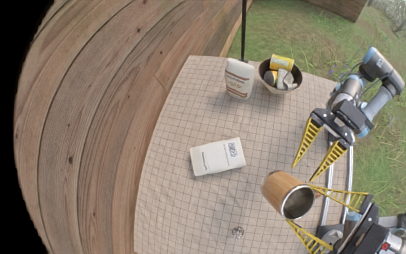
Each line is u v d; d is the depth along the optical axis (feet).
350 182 1.847
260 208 1.788
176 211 1.716
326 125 1.052
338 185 1.893
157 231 1.571
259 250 1.565
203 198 1.808
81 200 0.740
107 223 1.087
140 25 1.249
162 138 2.068
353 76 1.078
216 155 1.746
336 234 1.429
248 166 1.981
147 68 1.769
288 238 1.630
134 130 1.806
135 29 1.202
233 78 1.869
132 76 1.510
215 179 1.905
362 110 1.210
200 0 2.391
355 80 1.048
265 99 2.343
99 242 0.789
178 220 1.671
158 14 1.463
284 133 2.157
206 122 2.178
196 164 1.761
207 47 3.884
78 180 0.758
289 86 1.952
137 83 1.652
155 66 1.942
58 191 0.412
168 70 2.367
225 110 2.254
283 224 1.708
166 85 2.440
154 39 1.670
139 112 1.858
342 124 0.962
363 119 0.771
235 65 1.756
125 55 1.238
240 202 1.811
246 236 1.643
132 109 1.675
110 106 1.247
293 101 2.353
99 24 0.626
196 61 2.612
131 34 1.179
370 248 0.280
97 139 1.095
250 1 8.220
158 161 1.945
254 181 1.913
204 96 2.332
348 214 1.243
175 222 1.656
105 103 1.154
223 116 2.219
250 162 2.000
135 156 1.883
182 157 1.986
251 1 8.640
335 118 1.028
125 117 1.558
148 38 1.535
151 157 1.958
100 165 1.146
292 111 2.288
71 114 0.668
